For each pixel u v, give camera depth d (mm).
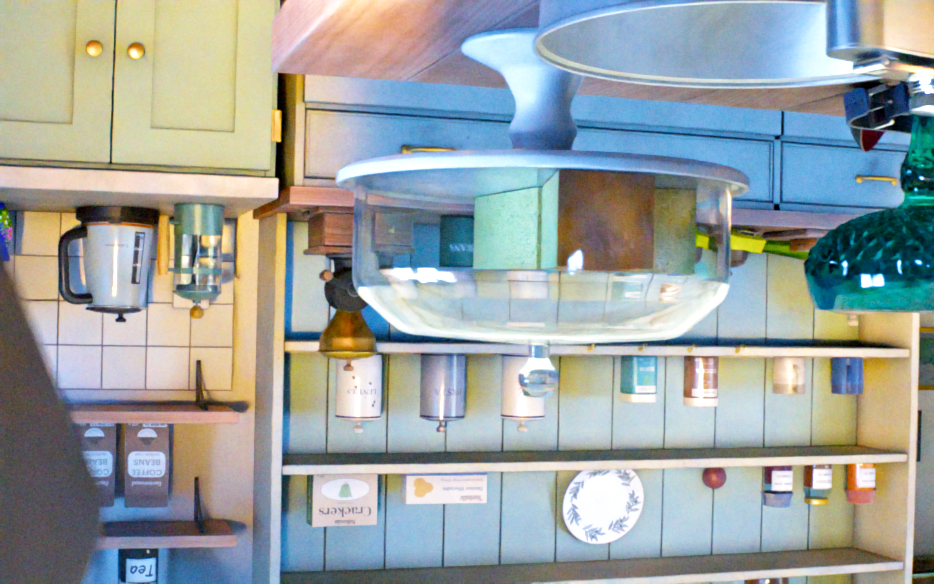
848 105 945
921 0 406
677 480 3396
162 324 3014
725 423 3438
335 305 2733
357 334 2712
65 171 2385
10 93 2384
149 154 2452
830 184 3031
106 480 2887
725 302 3440
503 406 3103
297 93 2661
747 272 3460
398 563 3174
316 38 922
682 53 726
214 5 2496
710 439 3425
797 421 3504
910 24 404
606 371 3338
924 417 9088
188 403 3055
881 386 3459
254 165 2511
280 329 2855
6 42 2381
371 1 808
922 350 9077
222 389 3056
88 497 105
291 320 3100
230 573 3081
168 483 3040
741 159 2961
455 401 3025
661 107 2877
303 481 3106
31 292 2928
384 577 3056
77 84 2413
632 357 3153
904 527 3341
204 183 2461
